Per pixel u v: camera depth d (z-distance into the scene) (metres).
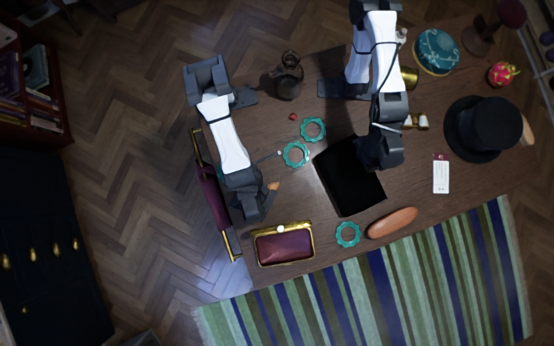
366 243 1.018
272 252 1.024
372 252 1.892
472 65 1.033
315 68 1.051
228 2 2.006
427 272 1.872
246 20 1.994
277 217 1.032
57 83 1.939
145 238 1.948
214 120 0.646
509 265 1.849
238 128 1.050
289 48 1.975
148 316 1.924
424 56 0.978
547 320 1.816
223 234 1.102
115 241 1.954
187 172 1.959
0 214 1.254
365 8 0.609
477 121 0.880
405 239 1.888
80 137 1.997
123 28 2.025
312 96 1.047
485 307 1.842
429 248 1.879
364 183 0.969
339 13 1.976
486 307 1.842
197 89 0.613
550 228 1.852
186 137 1.969
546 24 1.736
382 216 1.016
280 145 1.043
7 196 1.342
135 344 1.649
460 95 1.030
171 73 1.994
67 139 1.909
